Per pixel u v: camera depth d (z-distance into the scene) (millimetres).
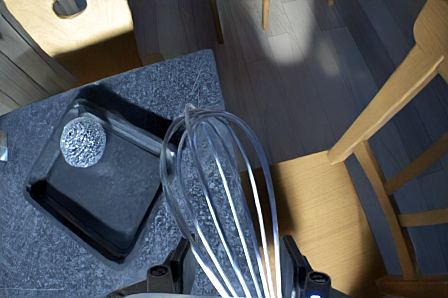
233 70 1328
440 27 291
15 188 395
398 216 460
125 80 442
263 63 1322
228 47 1385
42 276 340
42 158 386
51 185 387
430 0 291
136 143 395
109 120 399
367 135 505
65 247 352
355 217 593
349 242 575
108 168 385
